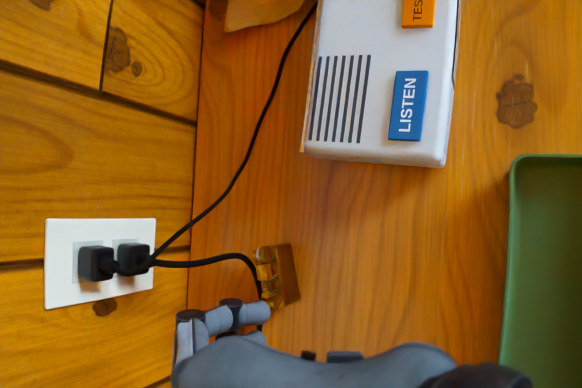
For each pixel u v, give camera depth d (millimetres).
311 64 313
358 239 343
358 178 345
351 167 349
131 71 350
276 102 387
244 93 404
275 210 381
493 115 299
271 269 336
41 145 274
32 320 268
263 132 392
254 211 392
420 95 277
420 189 321
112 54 329
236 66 410
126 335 353
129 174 353
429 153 276
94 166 319
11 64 249
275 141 385
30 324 266
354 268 343
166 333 401
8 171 251
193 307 420
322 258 357
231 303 225
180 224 416
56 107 284
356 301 341
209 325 206
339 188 353
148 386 377
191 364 149
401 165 329
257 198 391
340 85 308
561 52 277
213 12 428
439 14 276
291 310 368
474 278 300
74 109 299
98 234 319
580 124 270
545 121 281
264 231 386
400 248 326
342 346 344
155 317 387
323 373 129
